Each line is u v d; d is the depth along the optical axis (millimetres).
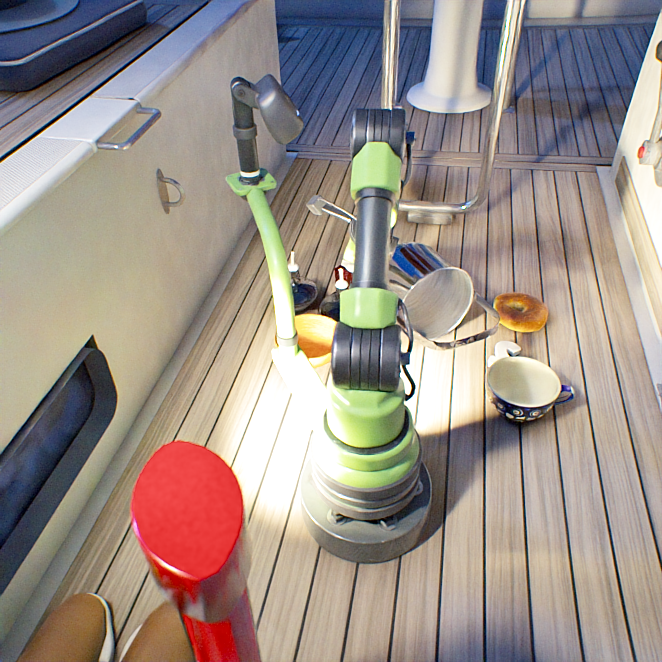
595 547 830
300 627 762
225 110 1287
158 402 1060
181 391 1069
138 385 1030
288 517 876
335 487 766
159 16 1250
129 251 956
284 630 760
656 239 1206
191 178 1153
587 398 1029
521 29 1799
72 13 1064
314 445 797
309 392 852
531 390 1020
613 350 1113
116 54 1076
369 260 700
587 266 1307
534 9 2645
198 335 1191
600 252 1345
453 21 1855
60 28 1013
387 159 714
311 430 994
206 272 1269
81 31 1027
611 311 1194
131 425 1022
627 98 1970
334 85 2175
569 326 1165
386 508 780
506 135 1811
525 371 1023
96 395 953
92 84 968
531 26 2577
